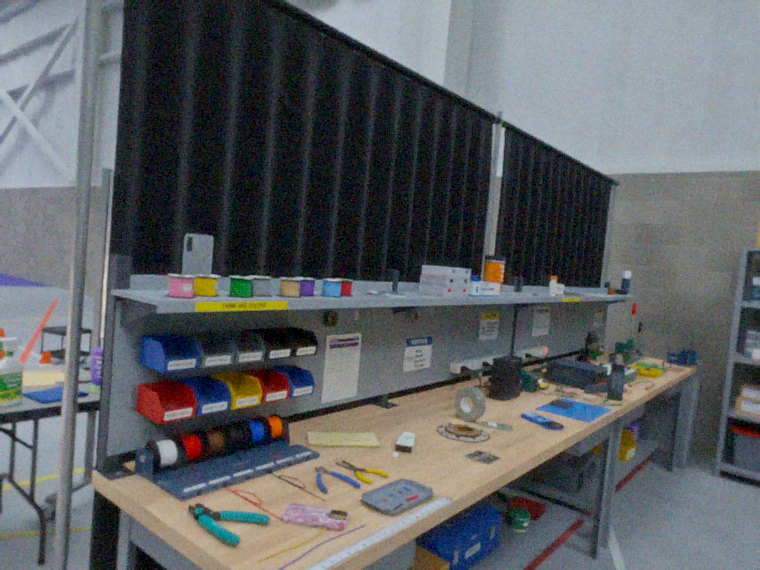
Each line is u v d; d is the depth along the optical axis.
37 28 15.067
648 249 5.141
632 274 5.226
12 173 16.200
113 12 12.239
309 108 2.116
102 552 1.654
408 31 7.118
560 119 5.839
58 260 13.644
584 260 4.717
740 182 4.693
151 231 1.713
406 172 2.651
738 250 4.694
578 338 4.261
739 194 4.696
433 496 1.524
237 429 1.690
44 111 14.634
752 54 4.779
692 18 5.034
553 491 3.284
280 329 1.883
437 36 6.221
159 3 1.665
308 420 2.100
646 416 4.628
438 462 1.784
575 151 5.692
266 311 1.850
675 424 4.391
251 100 1.948
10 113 16.314
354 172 2.379
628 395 3.048
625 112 5.431
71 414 1.556
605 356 4.432
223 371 1.740
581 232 4.576
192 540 1.195
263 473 1.562
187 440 1.558
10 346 2.313
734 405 4.562
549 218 4.076
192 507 1.315
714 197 4.812
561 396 2.874
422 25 6.990
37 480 3.268
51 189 13.988
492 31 6.363
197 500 1.379
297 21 2.072
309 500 1.433
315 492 1.484
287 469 1.620
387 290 2.351
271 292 1.792
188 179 1.812
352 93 2.349
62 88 13.986
